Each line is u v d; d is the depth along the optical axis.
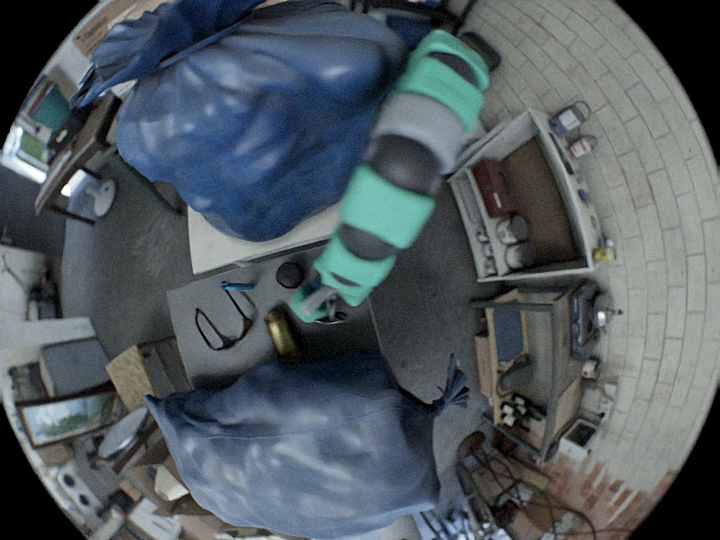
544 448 0.643
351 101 0.194
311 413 0.290
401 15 0.811
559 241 0.865
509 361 1.191
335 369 0.358
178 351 1.092
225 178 0.278
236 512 0.224
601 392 0.532
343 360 0.396
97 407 0.605
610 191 0.458
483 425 1.351
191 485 0.231
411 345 1.311
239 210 0.364
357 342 0.541
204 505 0.216
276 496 0.258
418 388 1.298
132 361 0.644
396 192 0.175
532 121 0.647
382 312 1.301
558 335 0.660
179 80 0.117
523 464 1.137
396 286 1.324
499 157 1.070
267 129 0.218
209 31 0.088
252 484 0.253
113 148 0.389
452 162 0.171
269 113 0.201
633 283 0.415
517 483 0.917
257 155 0.252
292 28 0.129
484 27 0.566
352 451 0.290
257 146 0.237
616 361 0.495
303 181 0.383
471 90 0.138
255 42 0.117
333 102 0.204
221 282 0.503
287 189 0.379
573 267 0.665
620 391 0.420
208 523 0.488
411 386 1.292
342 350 0.534
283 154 0.267
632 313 0.421
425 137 0.149
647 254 0.316
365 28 0.132
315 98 0.201
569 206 0.742
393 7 0.590
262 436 0.286
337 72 0.145
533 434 1.105
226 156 0.236
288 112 0.221
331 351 0.530
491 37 0.591
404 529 0.819
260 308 0.513
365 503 0.260
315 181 0.399
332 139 0.312
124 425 0.483
